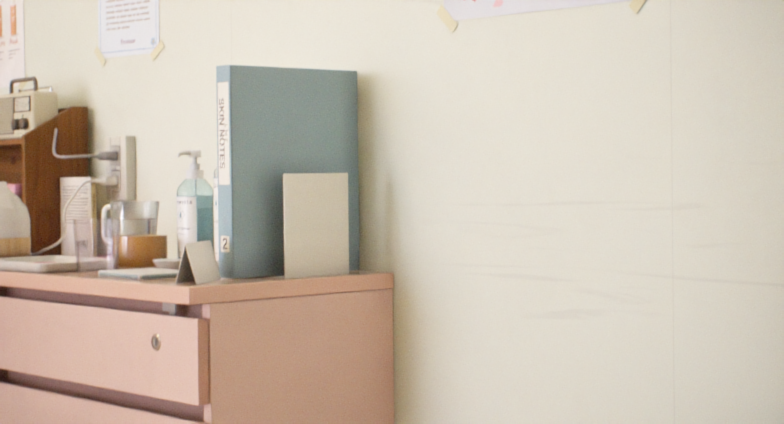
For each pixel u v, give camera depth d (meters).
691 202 1.816
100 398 2.260
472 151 2.095
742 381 1.766
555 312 1.984
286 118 2.168
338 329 2.150
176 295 1.995
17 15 3.072
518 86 2.027
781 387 1.726
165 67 2.670
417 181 2.181
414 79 2.181
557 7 1.969
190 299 1.974
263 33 2.451
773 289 1.731
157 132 2.693
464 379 2.116
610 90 1.907
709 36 1.791
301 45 2.377
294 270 2.127
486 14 2.067
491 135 2.066
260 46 2.458
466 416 2.114
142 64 2.726
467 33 2.098
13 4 3.084
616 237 1.904
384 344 2.210
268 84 2.146
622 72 1.892
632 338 1.888
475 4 2.082
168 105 2.665
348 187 2.248
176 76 2.644
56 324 2.267
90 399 2.212
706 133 1.797
